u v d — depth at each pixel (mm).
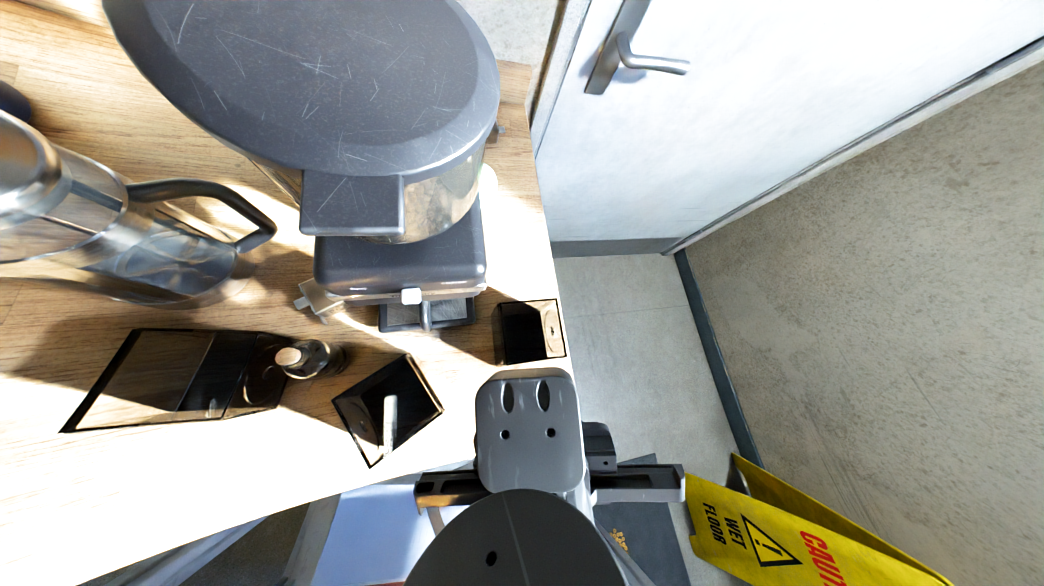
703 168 911
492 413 126
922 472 941
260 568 938
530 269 458
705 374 1504
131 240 251
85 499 291
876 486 1025
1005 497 849
